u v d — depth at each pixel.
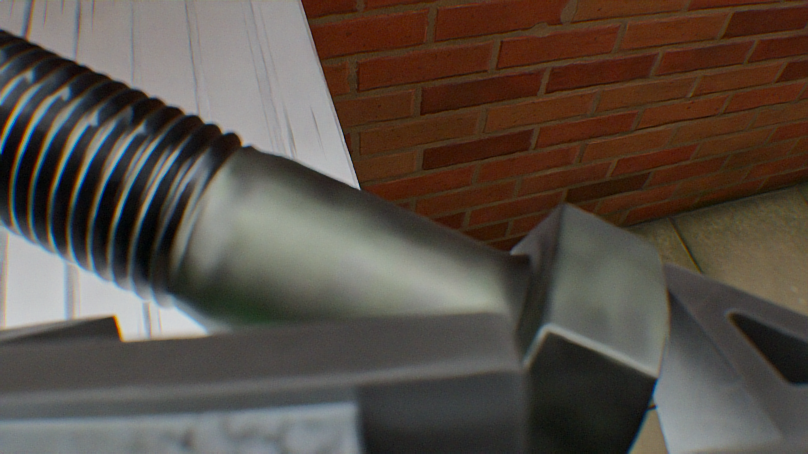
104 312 0.417
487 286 0.092
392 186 1.189
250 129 0.516
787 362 0.083
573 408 0.079
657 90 1.176
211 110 0.526
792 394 0.070
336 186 0.098
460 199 1.289
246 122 0.520
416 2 0.862
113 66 0.553
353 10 0.844
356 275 0.089
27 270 0.432
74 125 0.092
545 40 0.989
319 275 0.089
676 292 0.094
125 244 0.092
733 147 1.439
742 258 1.564
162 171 0.090
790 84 1.289
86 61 0.556
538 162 1.260
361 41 0.891
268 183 0.093
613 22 0.996
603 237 0.095
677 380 0.094
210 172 0.093
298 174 0.097
